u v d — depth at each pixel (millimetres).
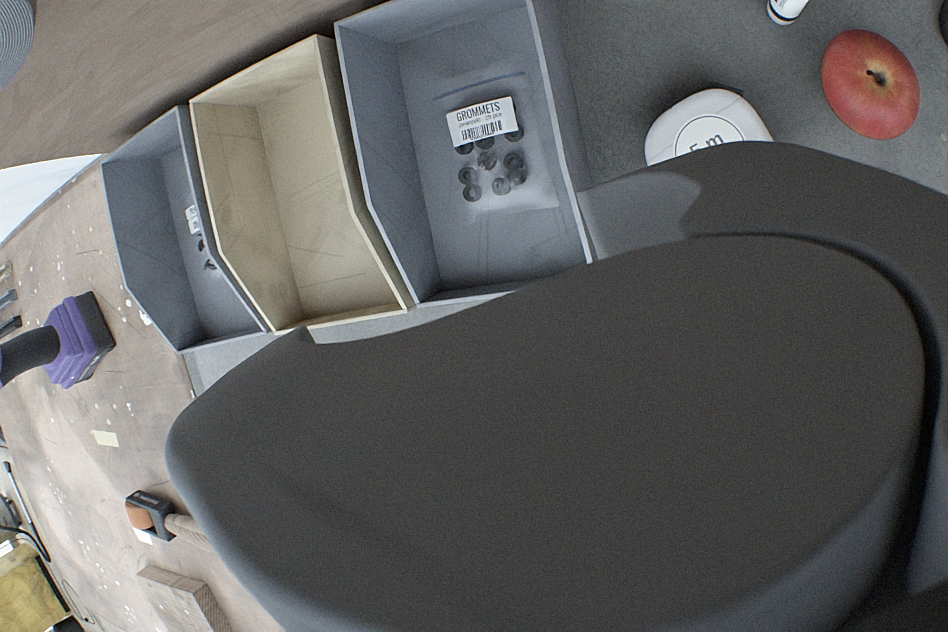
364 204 335
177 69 322
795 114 293
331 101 315
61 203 546
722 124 279
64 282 574
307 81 388
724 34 295
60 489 731
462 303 397
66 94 269
